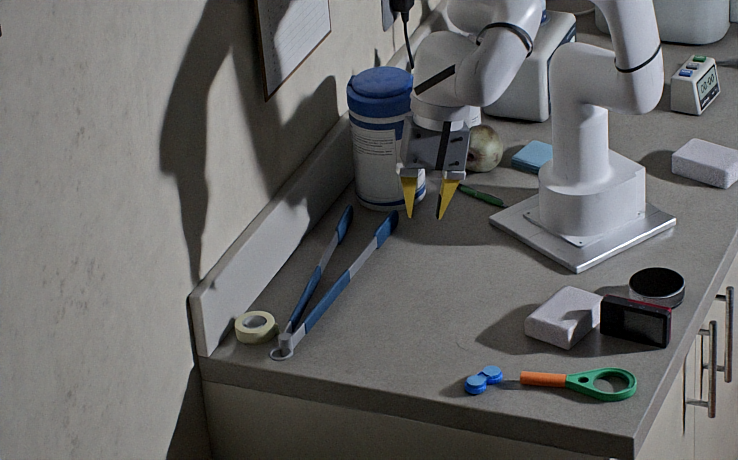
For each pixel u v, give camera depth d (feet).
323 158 10.336
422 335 9.498
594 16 12.112
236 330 9.555
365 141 10.244
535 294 9.715
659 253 9.935
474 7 8.873
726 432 11.207
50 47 7.928
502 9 8.795
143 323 8.971
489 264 9.960
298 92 10.101
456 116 8.918
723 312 10.671
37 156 7.960
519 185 10.560
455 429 9.111
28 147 7.890
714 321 9.885
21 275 7.983
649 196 10.380
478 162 10.570
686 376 10.101
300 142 10.212
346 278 9.836
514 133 11.015
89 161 8.333
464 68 8.755
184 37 8.924
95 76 8.275
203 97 9.174
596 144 9.843
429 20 11.479
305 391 9.340
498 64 8.752
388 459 9.359
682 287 9.512
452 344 9.421
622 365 9.193
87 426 8.647
